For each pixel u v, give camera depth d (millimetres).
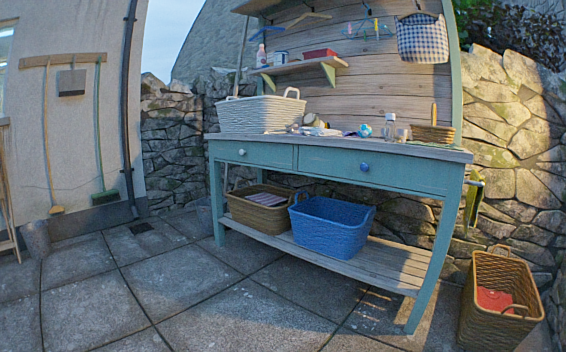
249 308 1032
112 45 1489
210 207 1736
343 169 904
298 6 1346
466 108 920
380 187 816
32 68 978
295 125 1243
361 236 1079
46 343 506
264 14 1534
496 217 882
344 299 1081
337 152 908
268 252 1574
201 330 864
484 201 938
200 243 1663
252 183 2089
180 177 2331
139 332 782
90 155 1583
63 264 1121
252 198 1508
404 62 1022
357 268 996
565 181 537
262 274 1319
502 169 838
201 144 2477
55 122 1278
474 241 989
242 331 881
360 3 1073
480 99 858
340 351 759
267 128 1204
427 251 1081
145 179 2036
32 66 963
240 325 917
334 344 799
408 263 994
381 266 1006
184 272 1290
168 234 1772
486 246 942
